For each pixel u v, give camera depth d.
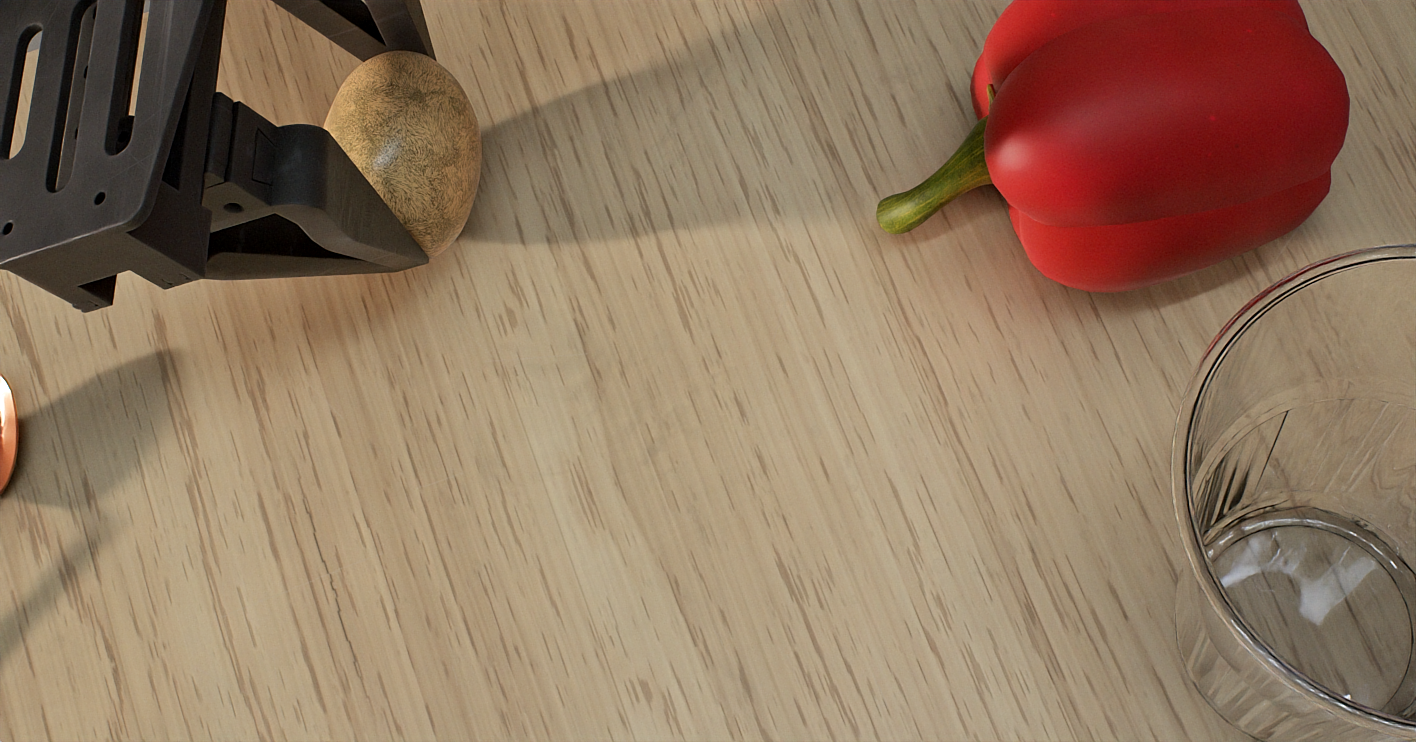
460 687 0.498
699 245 0.533
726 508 0.509
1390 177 0.529
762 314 0.526
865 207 0.534
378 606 0.506
